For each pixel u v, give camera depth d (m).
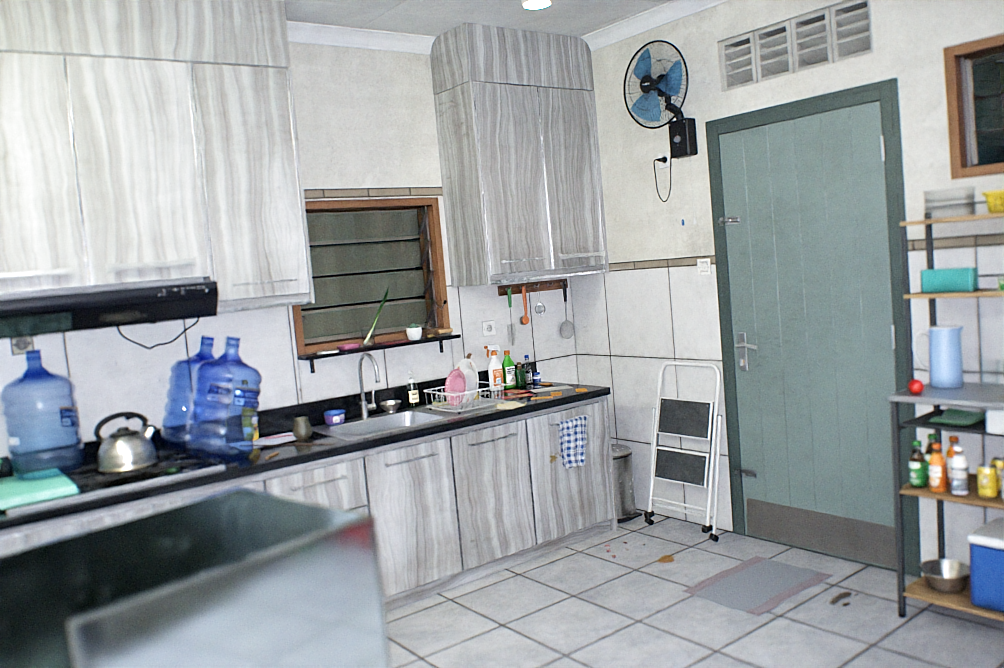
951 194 3.213
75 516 2.888
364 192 4.228
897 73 3.324
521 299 4.854
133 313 3.138
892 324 3.467
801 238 3.767
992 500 2.876
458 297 4.585
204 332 3.745
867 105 3.436
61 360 3.385
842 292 3.635
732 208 4.052
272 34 3.563
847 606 3.296
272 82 3.563
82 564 2.189
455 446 3.848
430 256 4.534
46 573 2.119
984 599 2.923
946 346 3.107
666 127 4.332
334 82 4.119
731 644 3.078
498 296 4.752
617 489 4.611
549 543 4.253
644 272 4.583
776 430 4.000
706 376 4.320
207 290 3.278
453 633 3.396
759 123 3.869
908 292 3.139
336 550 2.040
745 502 4.201
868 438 3.616
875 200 3.461
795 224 3.783
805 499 3.912
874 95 3.406
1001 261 3.094
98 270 3.150
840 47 3.557
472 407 4.058
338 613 2.041
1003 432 2.774
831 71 3.554
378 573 2.136
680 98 4.234
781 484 4.012
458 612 3.605
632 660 3.029
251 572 1.863
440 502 3.801
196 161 3.372
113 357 3.509
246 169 3.500
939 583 3.091
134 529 2.297
